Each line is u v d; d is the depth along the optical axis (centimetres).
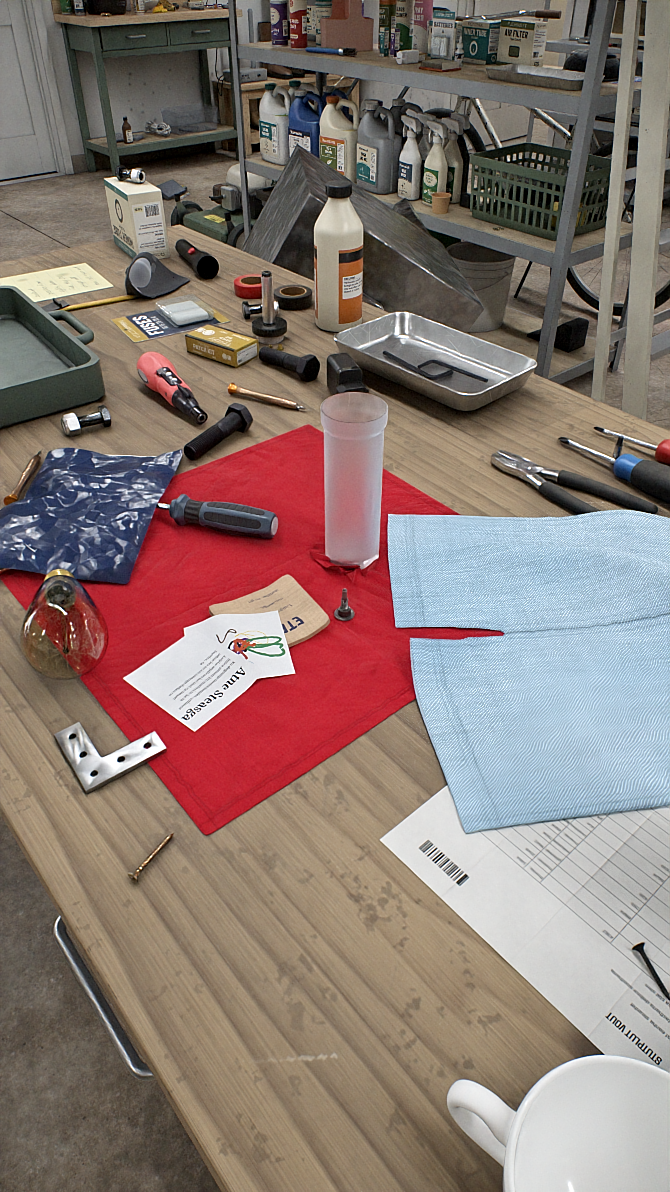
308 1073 40.4
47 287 128.9
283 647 63.6
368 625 66.2
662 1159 35.7
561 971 44.3
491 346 100.9
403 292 184.7
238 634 64.1
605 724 57.2
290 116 326.7
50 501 76.9
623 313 292.6
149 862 49.2
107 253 142.7
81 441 90.4
